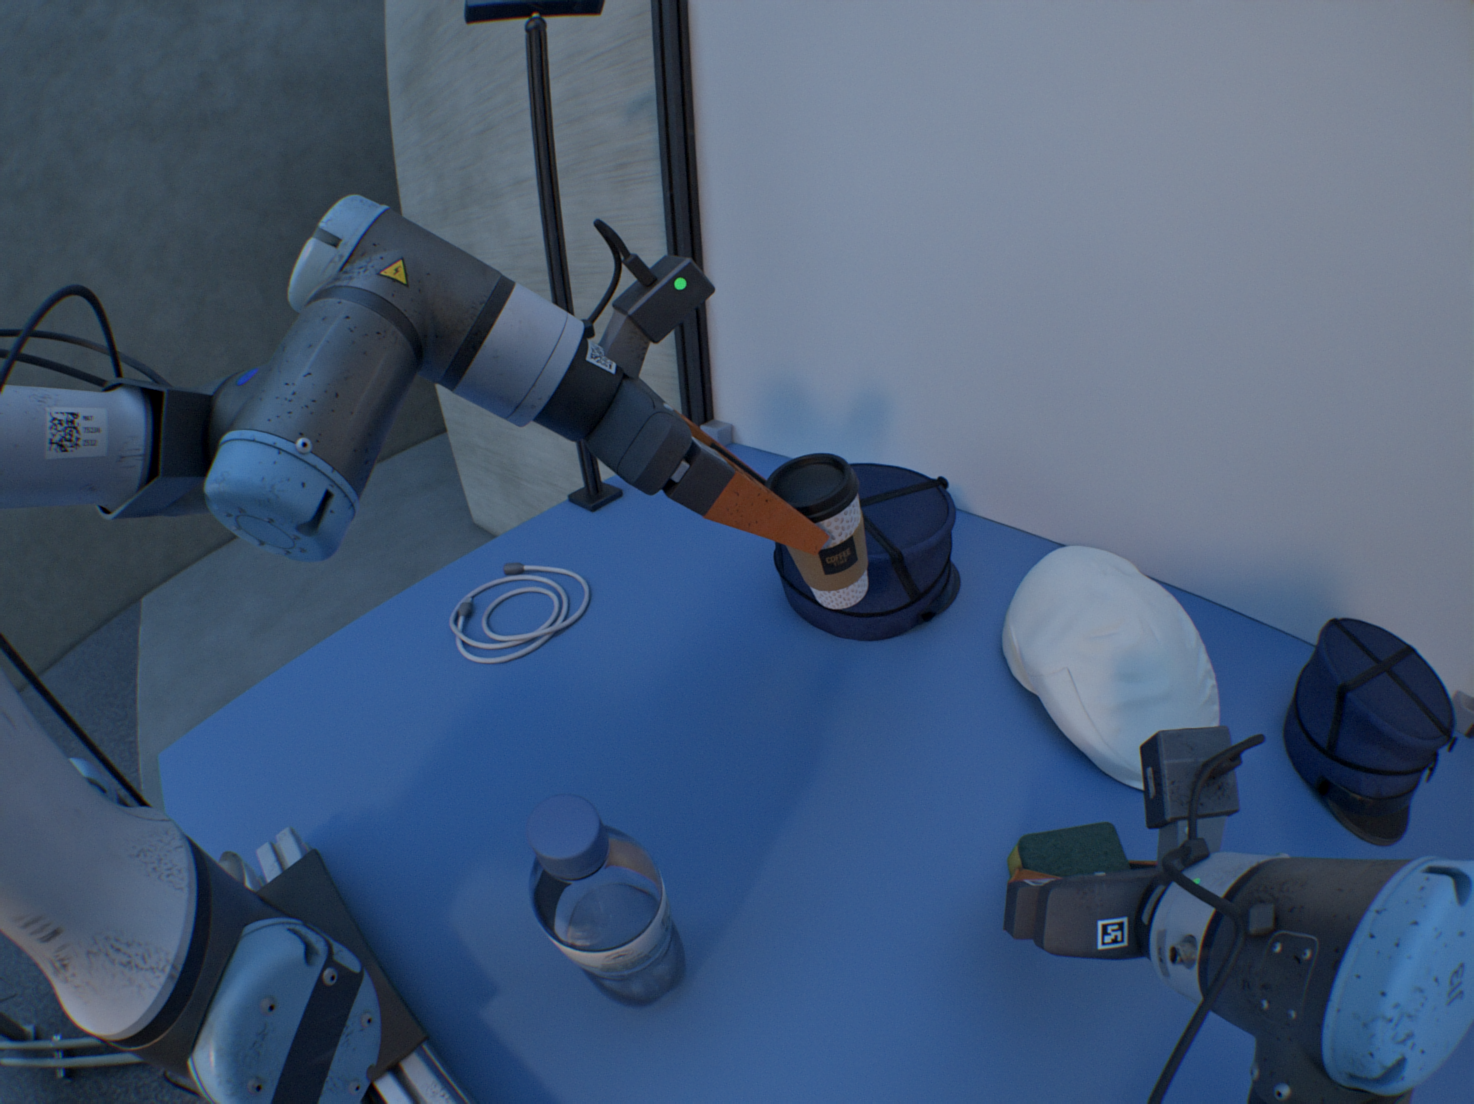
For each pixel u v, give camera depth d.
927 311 0.661
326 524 0.169
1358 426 0.370
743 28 0.568
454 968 0.306
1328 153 0.258
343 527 0.182
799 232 0.709
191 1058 0.072
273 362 0.161
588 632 0.597
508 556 0.725
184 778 0.403
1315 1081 0.054
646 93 0.799
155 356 1.689
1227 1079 0.186
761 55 0.582
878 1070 0.255
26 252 0.810
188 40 0.966
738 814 0.418
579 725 0.494
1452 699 0.343
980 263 0.586
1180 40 0.296
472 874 0.369
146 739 1.231
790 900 0.358
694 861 0.385
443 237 1.434
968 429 0.708
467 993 0.292
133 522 1.831
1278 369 0.416
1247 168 0.334
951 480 0.761
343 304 0.175
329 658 0.567
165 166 1.289
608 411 0.276
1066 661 0.434
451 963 0.309
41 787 0.060
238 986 0.096
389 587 1.921
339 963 0.139
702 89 0.660
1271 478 0.470
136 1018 0.059
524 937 0.332
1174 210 0.413
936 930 0.329
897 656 0.549
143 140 1.105
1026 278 0.561
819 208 0.672
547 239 0.620
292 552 0.181
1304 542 0.466
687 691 0.525
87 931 0.059
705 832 0.405
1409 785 0.259
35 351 1.073
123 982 0.062
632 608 0.627
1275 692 0.450
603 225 0.241
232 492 0.142
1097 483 0.625
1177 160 0.380
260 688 0.522
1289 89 0.248
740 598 0.634
